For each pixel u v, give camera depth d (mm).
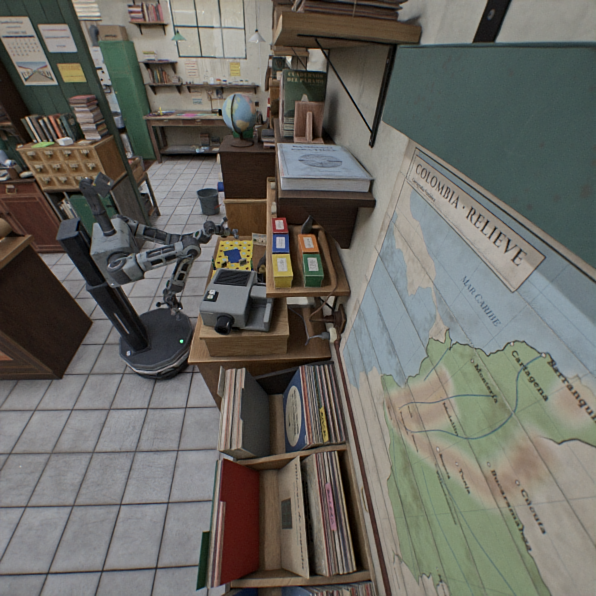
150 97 4843
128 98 4469
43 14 1757
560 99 161
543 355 222
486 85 221
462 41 327
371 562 684
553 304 214
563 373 204
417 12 423
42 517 1265
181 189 4304
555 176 169
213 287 1038
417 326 439
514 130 198
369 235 715
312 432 927
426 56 307
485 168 230
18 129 2091
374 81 627
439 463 369
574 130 154
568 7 200
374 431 615
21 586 1076
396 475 499
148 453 1540
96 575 1132
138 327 1696
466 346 321
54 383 1805
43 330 1693
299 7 489
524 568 228
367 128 692
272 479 1068
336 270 966
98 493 1368
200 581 621
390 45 503
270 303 1058
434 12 379
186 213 3711
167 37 4221
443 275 369
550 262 216
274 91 2394
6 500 1298
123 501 1353
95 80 2094
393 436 517
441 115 288
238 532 792
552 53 163
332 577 677
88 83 2102
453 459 338
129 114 4655
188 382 1902
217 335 1022
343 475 960
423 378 417
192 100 4964
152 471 1472
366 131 700
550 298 217
